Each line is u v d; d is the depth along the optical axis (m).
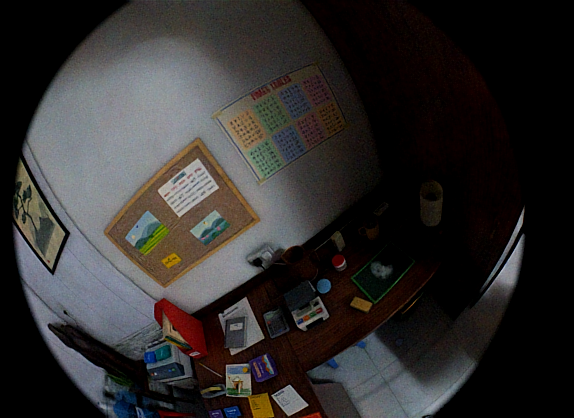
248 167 0.846
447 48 0.191
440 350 0.740
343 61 0.705
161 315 0.965
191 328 1.005
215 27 0.504
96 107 0.489
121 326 1.042
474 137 0.320
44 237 0.560
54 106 0.343
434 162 0.618
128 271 0.886
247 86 0.686
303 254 0.928
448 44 0.176
